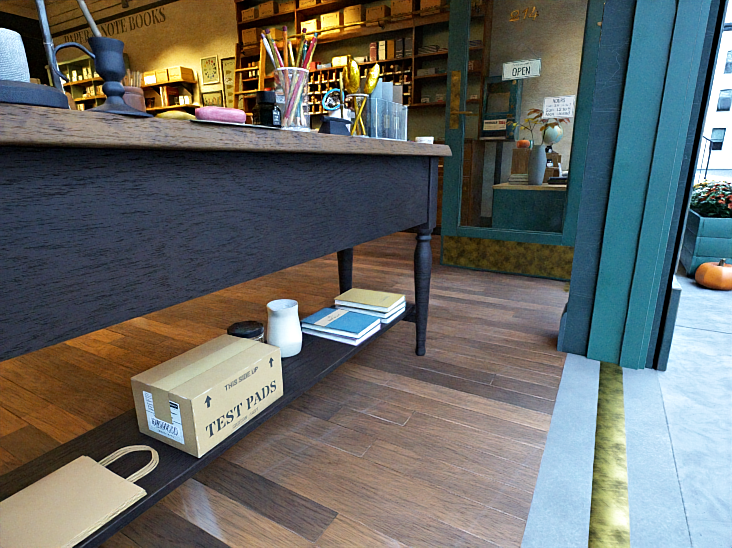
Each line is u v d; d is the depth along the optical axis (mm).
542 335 1744
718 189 2568
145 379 791
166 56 6028
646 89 1270
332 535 815
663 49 1229
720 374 1417
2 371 1476
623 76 1307
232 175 661
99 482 680
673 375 1412
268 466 1002
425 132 4368
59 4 6860
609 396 1284
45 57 7467
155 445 789
